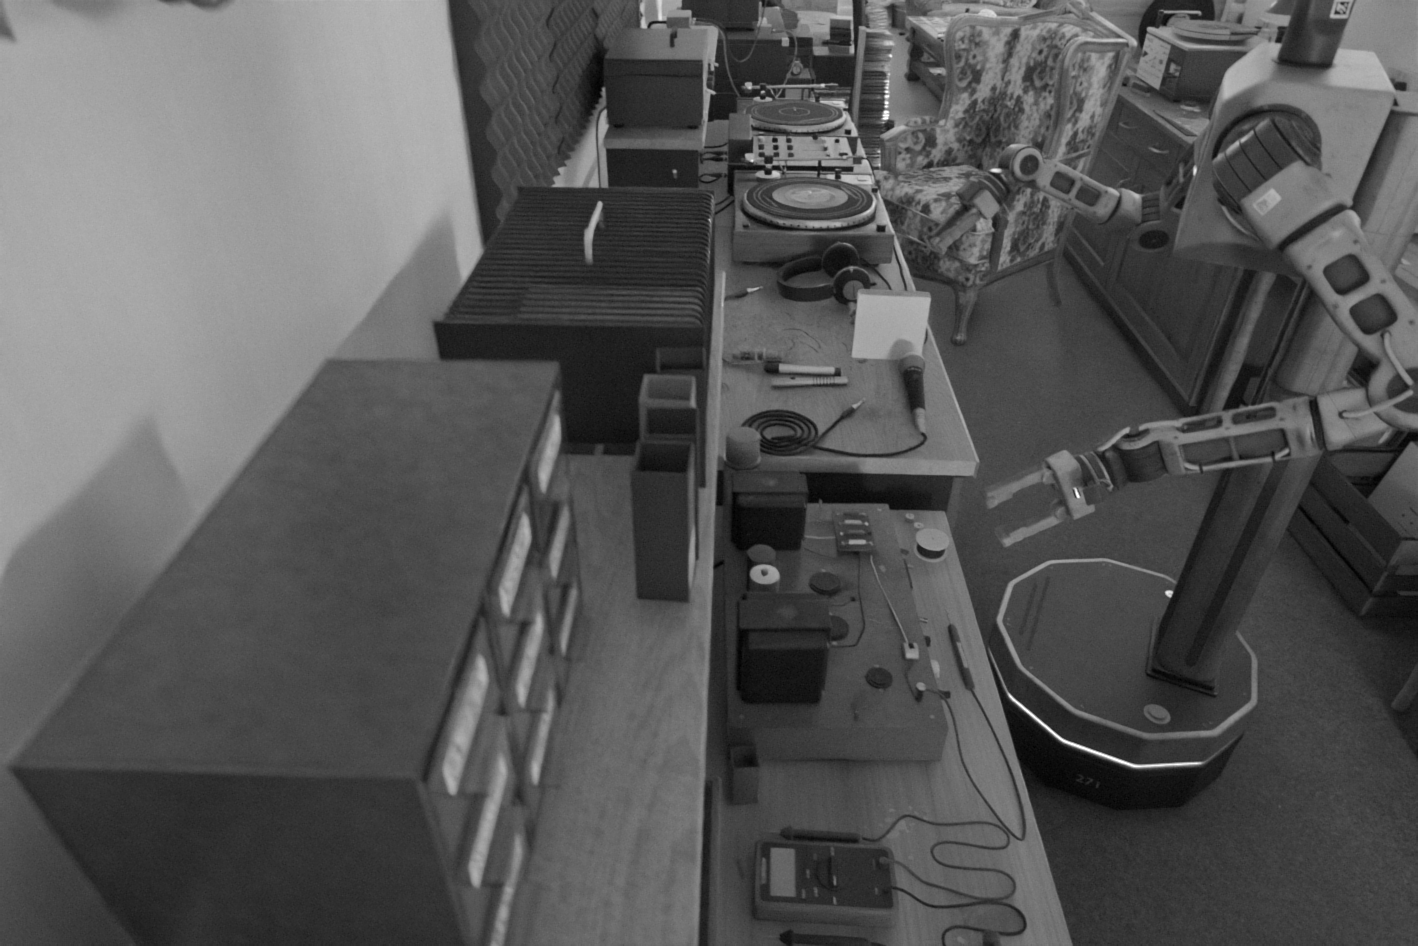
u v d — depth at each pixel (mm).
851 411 1511
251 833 336
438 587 393
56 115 440
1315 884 1735
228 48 587
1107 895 1714
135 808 329
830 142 2524
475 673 427
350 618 377
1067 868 1757
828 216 1995
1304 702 2098
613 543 734
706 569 710
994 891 904
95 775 318
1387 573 2237
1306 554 2529
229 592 389
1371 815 1858
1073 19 3438
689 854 513
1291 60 1249
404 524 428
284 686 347
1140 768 1745
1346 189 1203
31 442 429
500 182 1183
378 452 476
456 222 1077
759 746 1000
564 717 591
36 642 435
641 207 1020
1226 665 1841
